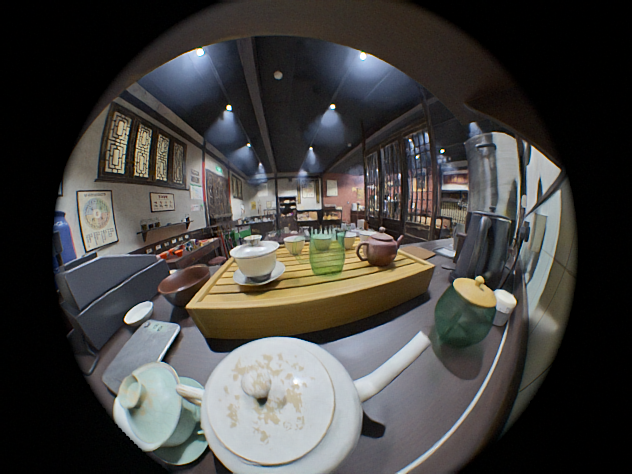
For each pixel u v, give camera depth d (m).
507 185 0.122
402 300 0.235
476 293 0.093
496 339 0.069
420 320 0.184
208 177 2.232
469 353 0.084
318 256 0.360
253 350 0.067
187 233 1.677
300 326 0.188
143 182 0.665
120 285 0.104
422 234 1.282
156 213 0.964
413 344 0.070
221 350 0.144
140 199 0.671
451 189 2.764
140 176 0.598
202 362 0.114
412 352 0.066
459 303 0.187
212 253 2.527
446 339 0.127
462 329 0.128
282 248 0.445
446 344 0.119
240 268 0.205
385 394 0.087
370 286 0.197
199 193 1.952
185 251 1.227
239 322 0.162
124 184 0.406
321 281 0.236
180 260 0.968
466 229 0.330
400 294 0.226
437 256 0.464
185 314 0.197
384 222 1.967
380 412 0.069
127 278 0.133
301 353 0.069
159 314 0.169
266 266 0.213
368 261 0.298
